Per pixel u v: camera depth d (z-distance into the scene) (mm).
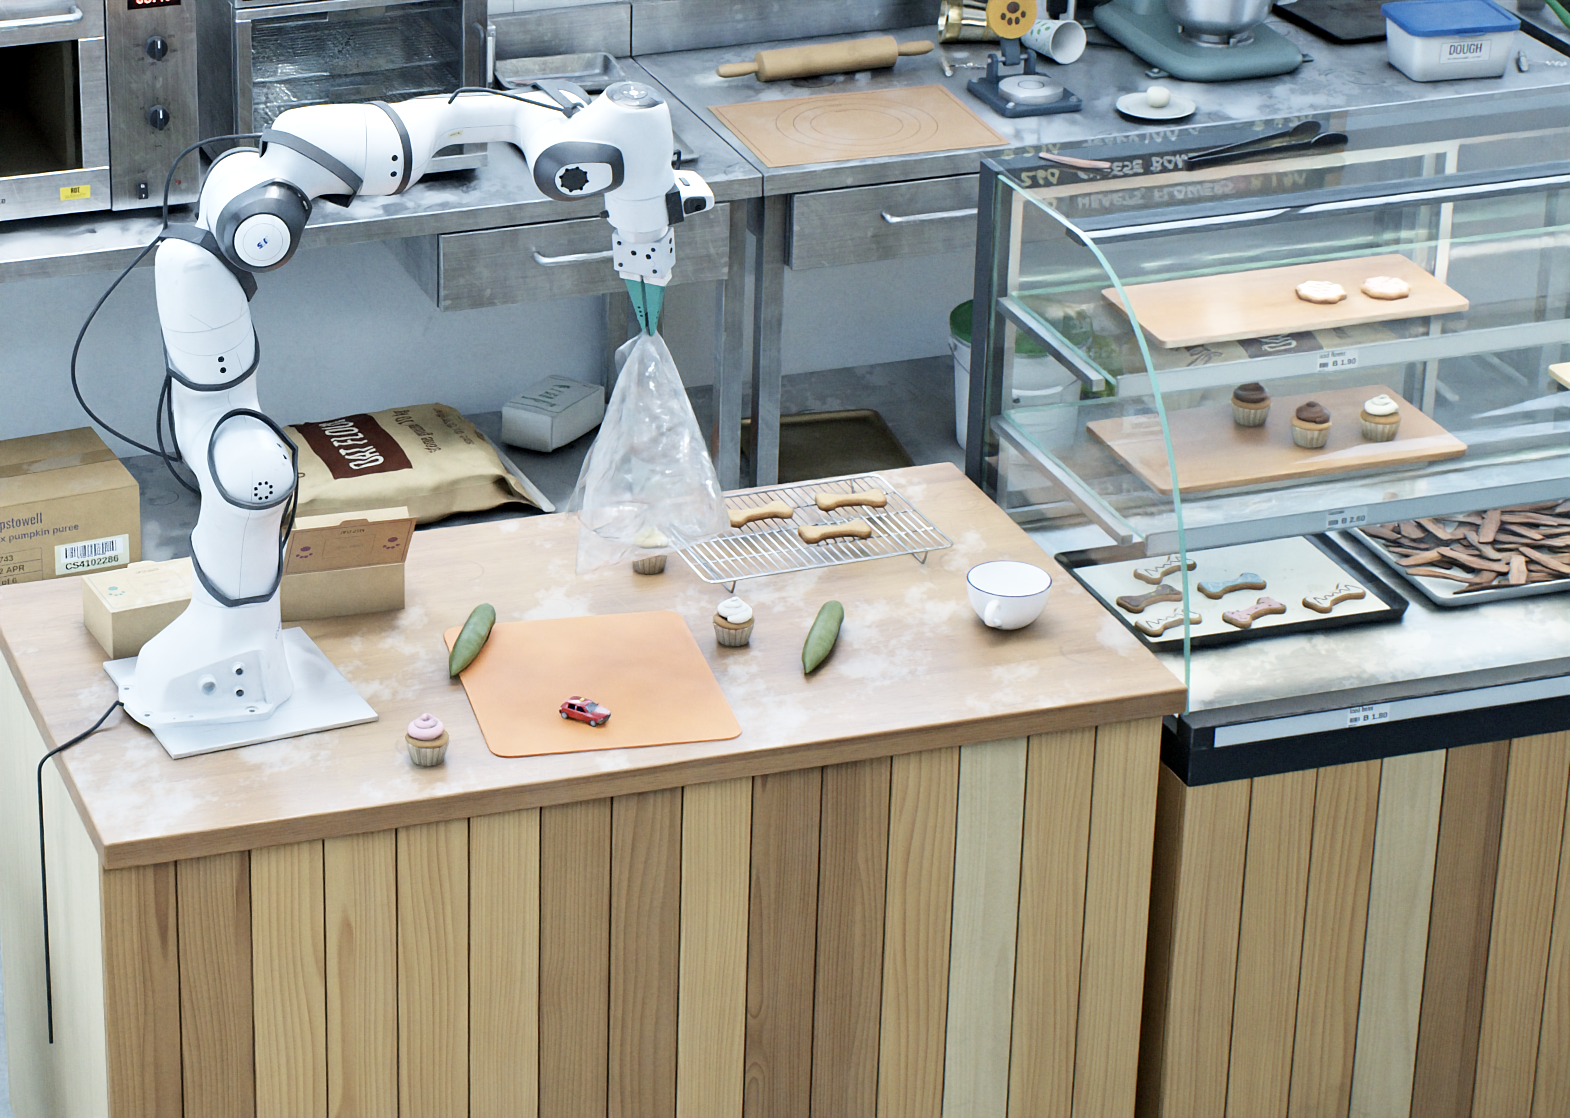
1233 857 5507
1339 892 5572
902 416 7856
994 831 5397
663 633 5530
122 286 7695
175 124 6953
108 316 7710
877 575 5682
